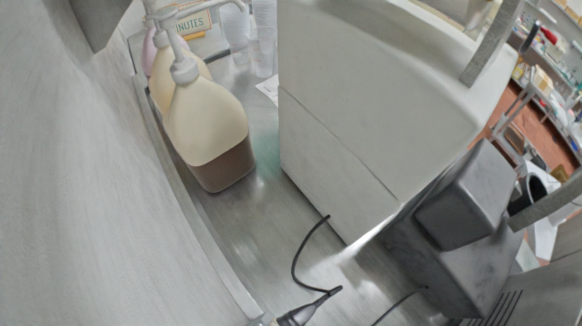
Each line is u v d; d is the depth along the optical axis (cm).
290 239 47.2
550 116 184.4
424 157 17.5
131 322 8.0
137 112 46.1
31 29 7.0
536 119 208.2
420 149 17.5
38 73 8.3
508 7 7.7
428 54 15.2
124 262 11.4
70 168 10.3
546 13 123.9
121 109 31.5
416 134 17.1
